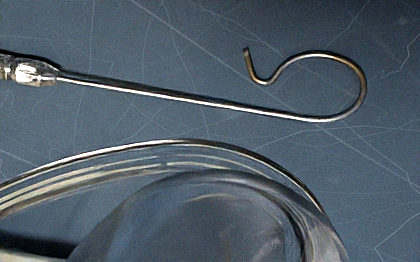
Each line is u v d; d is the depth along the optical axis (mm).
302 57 327
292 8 319
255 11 322
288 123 350
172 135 364
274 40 328
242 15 324
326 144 352
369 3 312
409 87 329
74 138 376
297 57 328
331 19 318
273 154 360
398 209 365
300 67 333
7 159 390
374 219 371
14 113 374
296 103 343
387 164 352
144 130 366
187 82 347
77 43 346
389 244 378
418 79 326
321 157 357
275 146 358
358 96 336
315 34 323
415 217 366
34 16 342
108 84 349
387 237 375
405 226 370
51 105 367
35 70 347
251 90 343
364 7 313
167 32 335
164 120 360
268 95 343
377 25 316
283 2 318
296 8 318
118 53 345
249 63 333
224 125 356
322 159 357
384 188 360
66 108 367
